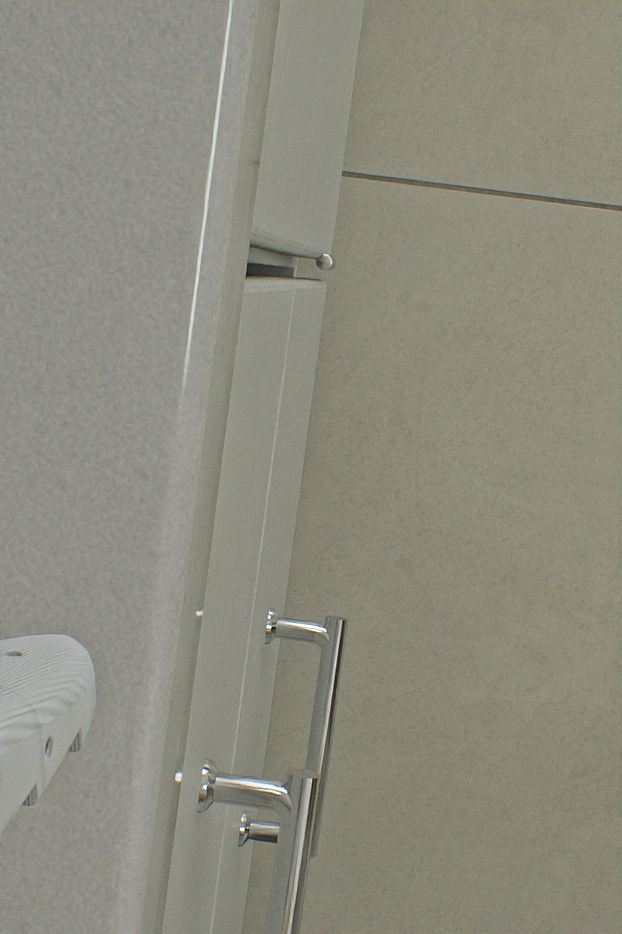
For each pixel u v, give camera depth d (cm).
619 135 107.5
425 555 110.6
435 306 109.1
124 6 24.4
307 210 70.8
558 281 108.6
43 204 24.7
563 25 107.1
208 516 27.6
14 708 14.2
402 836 112.4
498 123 107.8
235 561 58.2
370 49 107.8
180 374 24.8
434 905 112.7
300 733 112.0
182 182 24.6
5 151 24.6
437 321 109.1
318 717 83.4
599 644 110.6
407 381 109.6
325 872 112.8
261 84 26.7
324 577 111.0
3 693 14.4
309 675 111.7
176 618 25.5
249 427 56.4
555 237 108.3
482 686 111.2
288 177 58.5
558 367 109.1
